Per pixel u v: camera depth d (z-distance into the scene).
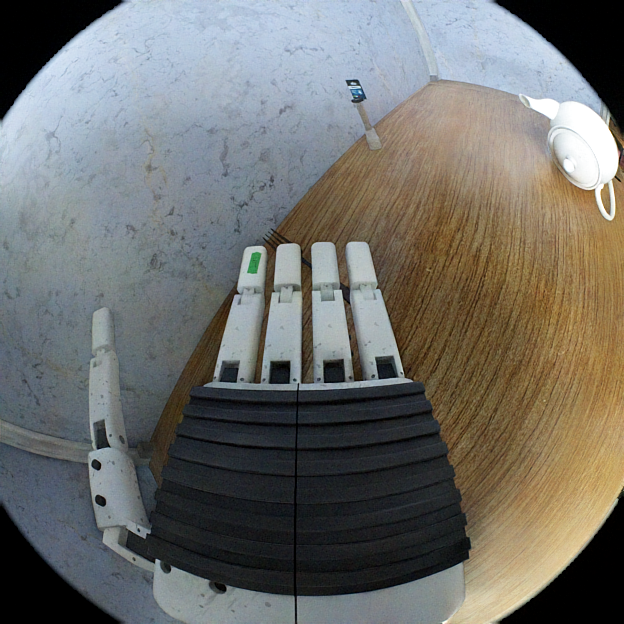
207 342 0.302
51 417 0.130
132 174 0.143
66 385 0.155
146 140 0.131
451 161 0.216
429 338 0.172
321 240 0.267
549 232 0.125
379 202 0.248
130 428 0.267
